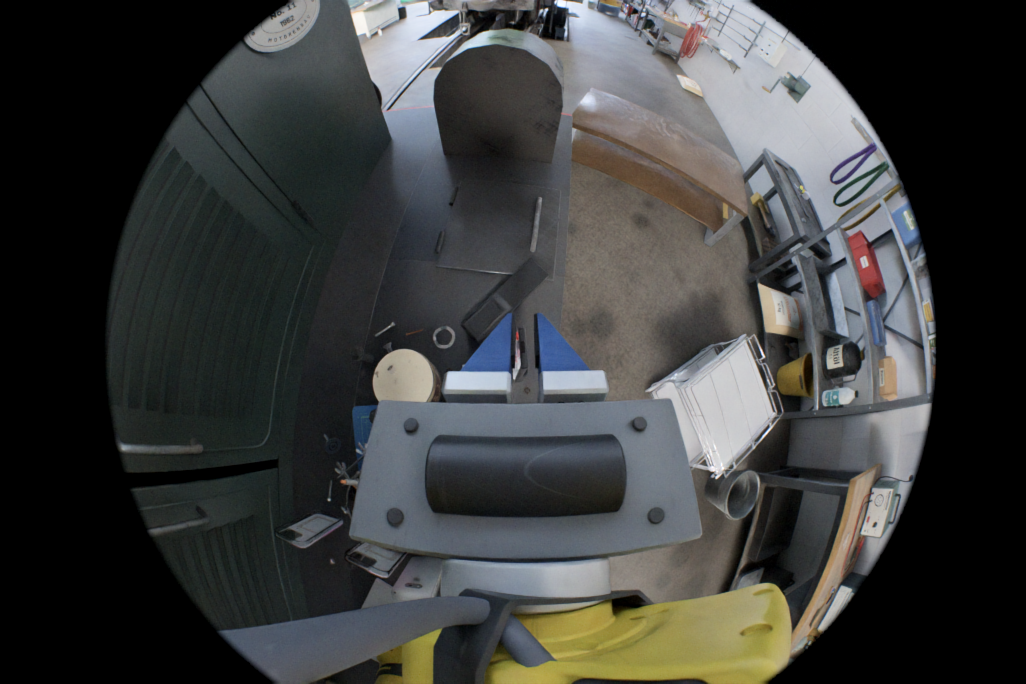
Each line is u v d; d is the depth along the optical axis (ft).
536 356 0.484
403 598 0.959
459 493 0.264
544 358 0.450
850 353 2.442
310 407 1.545
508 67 1.175
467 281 1.771
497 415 0.361
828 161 2.742
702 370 3.622
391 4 7.001
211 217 0.629
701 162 4.137
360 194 1.893
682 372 4.344
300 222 1.306
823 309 3.058
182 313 0.573
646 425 0.337
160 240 0.367
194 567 0.347
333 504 1.422
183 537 0.371
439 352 1.670
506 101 1.458
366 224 1.836
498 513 0.270
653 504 0.274
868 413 2.312
